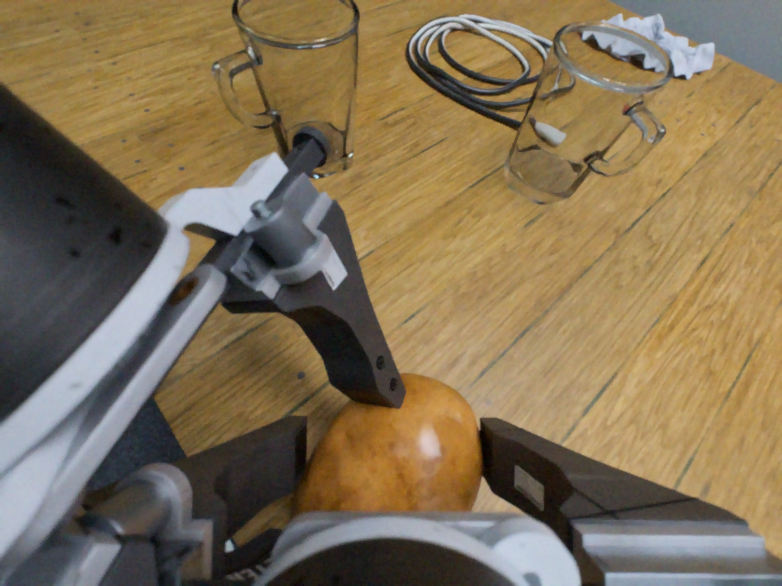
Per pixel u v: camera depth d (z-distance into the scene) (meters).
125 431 0.062
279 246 0.075
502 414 0.199
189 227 0.078
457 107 0.341
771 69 0.461
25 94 0.298
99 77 0.317
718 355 0.230
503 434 0.129
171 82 0.322
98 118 0.291
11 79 0.306
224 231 0.079
